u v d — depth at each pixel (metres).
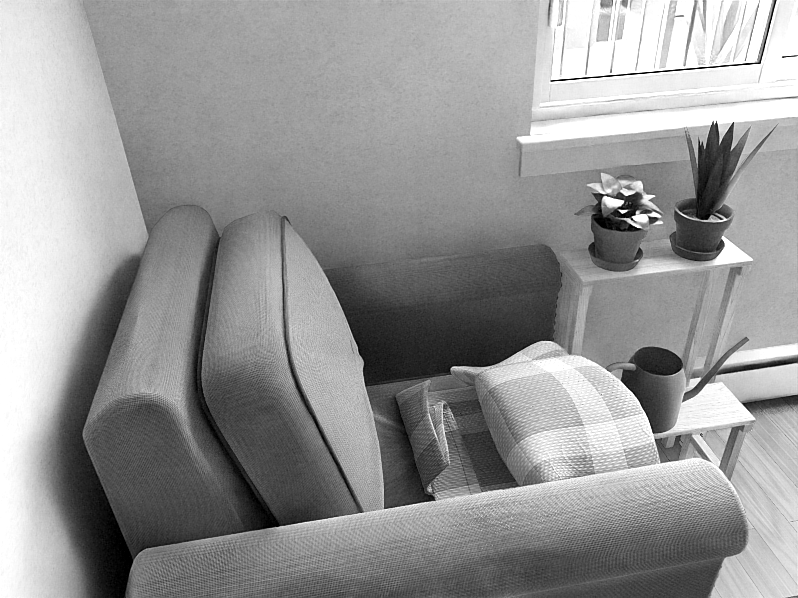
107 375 0.731
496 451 1.099
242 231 0.991
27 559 0.631
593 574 0.752
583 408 1.039
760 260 1.535
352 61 1.139
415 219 1.324
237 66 1.112
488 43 1.163
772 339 1.682
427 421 1.091
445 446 1.031
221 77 1.117
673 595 0.853
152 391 0.673
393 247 1.350
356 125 1.201
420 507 0.791
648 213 1.203
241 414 0.721
